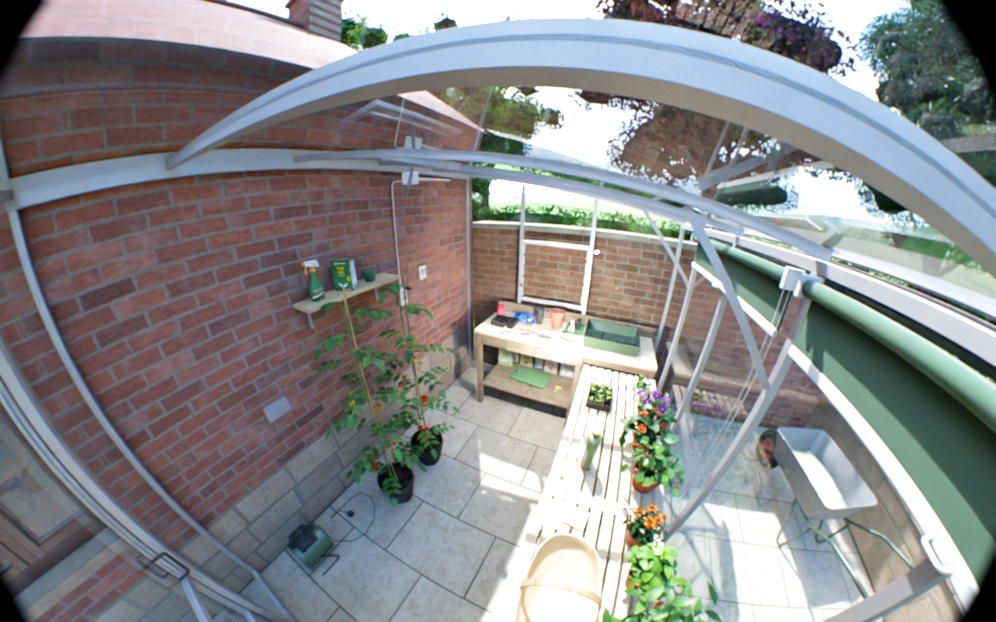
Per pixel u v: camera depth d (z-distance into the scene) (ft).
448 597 3.854
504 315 9.123
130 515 1.088
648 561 2.032
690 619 1.114
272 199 3.431
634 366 6.329
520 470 6.765
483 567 4.447
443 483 6.354
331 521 5.033
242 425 3.492
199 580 1.528
